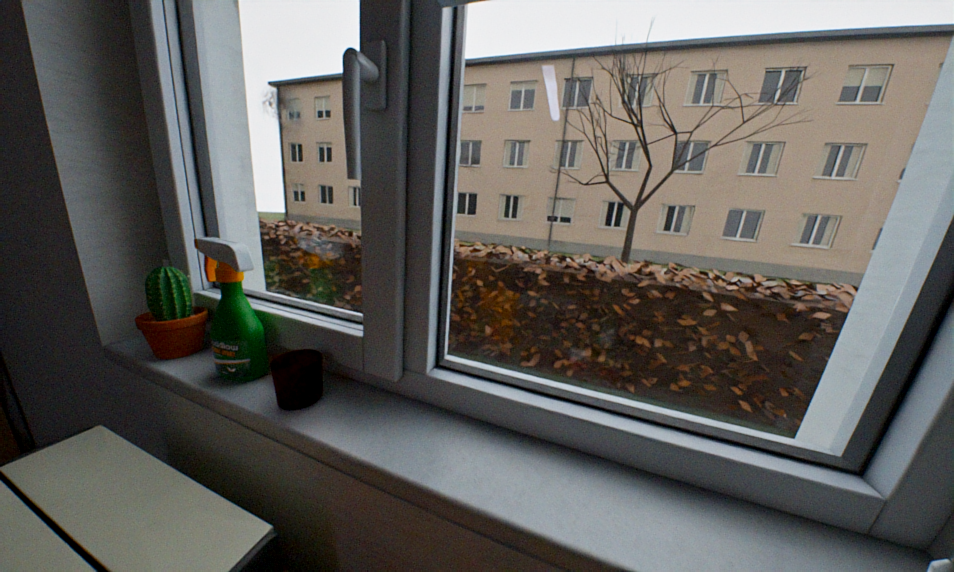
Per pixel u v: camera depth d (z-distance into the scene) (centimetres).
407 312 39.1
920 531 24.6
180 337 46.0
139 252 51.3
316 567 38.9
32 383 69.7
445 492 28.1
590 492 29.4
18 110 42.1
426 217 35.1
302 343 44.5
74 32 40.4
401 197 34.0
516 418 36.7
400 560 32.1
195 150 49.2
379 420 37.2
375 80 30.0
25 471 30.5
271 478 37.8
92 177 44.6
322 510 35.3
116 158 46.7
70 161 42.2
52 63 39.1
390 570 33.1
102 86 44.0
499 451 33.9
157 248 53.6
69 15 39.7
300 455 34.3
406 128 32.8
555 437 35.4
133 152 48.5
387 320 37.7
